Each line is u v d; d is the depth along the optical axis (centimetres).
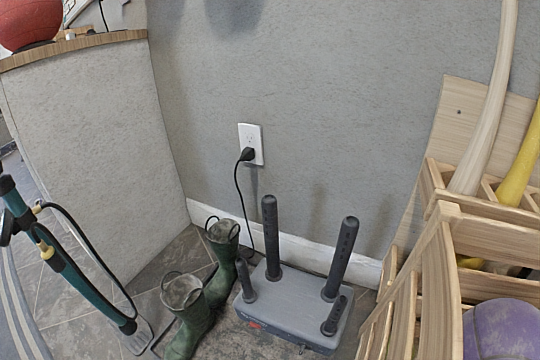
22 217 23.9
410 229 46.5
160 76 60.7
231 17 42.0
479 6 20.7
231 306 60.9
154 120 66.7
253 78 48.0
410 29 29.0
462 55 26.6
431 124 35.5
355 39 34.4
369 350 36.7
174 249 81.4
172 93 62.0
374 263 58.7
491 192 26.1
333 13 33.5
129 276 66.5
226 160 65.8
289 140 52.3
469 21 23.0
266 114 51.5
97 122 48.7
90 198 50.7
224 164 67.1
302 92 44.7
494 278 24.9
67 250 75.6
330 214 58.1
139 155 64.4
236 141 60.1
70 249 76.3
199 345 49.8
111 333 48.9
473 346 19.2
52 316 47.7
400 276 34.1
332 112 44.0
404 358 19.0
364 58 35.6
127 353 44.6
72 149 43.6
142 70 57.2
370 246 57.3
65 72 36.6
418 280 30.7
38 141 34.7
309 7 34.6
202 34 47.2
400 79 34.4
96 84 45.4
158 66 59.0
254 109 52.3
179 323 55.2
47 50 30.3
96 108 47.4
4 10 18.2
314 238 65.7
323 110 44.7
